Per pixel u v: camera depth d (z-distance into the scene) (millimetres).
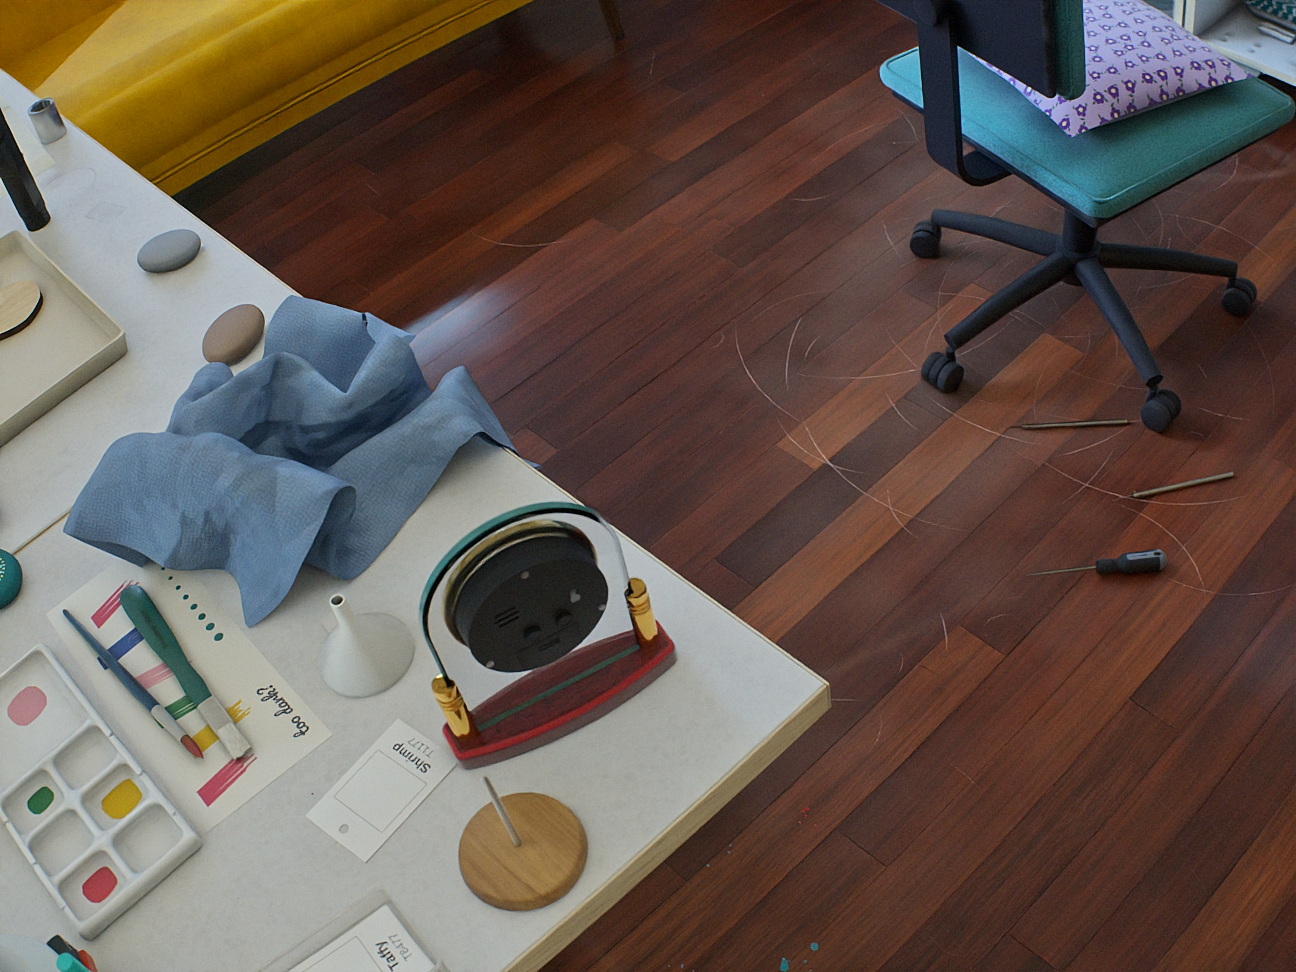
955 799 1622
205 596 854
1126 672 1703
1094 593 1794
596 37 2981
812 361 2169
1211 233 2259
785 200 2464
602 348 2258
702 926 1557
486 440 885
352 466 872
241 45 2362
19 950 631
